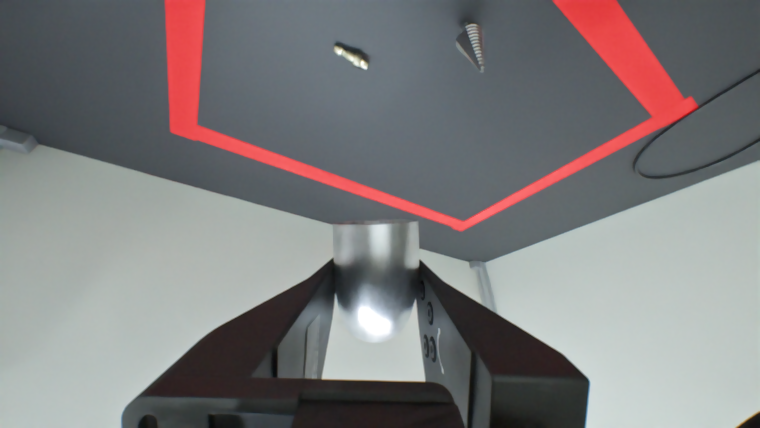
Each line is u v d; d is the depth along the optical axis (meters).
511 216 0.682
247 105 0.402
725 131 0.443
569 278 0.716
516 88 0.377
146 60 0.344
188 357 0.056
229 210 0.592
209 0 0.289
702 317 0.505
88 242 0.443
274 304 0.080
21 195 0.428
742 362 0.454
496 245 0.835
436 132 0.446
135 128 0.440
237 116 0.419
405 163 0.512
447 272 0.872
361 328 0.111
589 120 0.425
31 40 0.324
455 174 0.539
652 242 0.596
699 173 0.536
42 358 0.362
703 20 0.305
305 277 0.611
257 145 0.472
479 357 0.059
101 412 0.367
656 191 0.588
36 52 0.336
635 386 0.552
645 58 0.341
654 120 0.424
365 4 0.292
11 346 0.354
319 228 0.694
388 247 0.098
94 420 0.361
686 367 0.503
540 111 0.410
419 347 0.682
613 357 0.594
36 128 0.440
